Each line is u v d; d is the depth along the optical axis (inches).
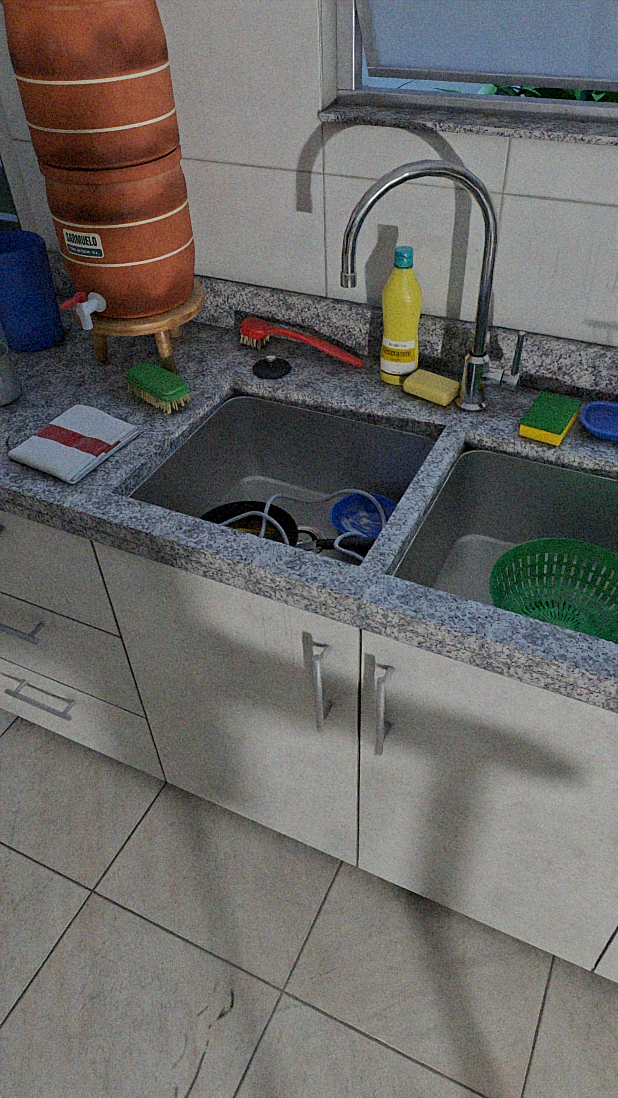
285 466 56.09
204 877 62.99
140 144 43.58
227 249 55.74
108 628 51.56
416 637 37.01
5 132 58.19
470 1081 51.92
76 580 49.36
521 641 34.79
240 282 57.05
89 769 70.91
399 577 41.15
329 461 54.00
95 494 44.05
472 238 47.46
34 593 53.07
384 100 46.79
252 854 64.31
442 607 36.53
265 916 60.50
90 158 43.21
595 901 46.31
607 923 47.32
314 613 39.38
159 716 56.73
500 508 49.98
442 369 53.12
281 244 53.54
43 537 47.77
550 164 42.95
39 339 56.87
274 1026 54.77
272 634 43.44
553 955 57.65
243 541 40.56
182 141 51.90
